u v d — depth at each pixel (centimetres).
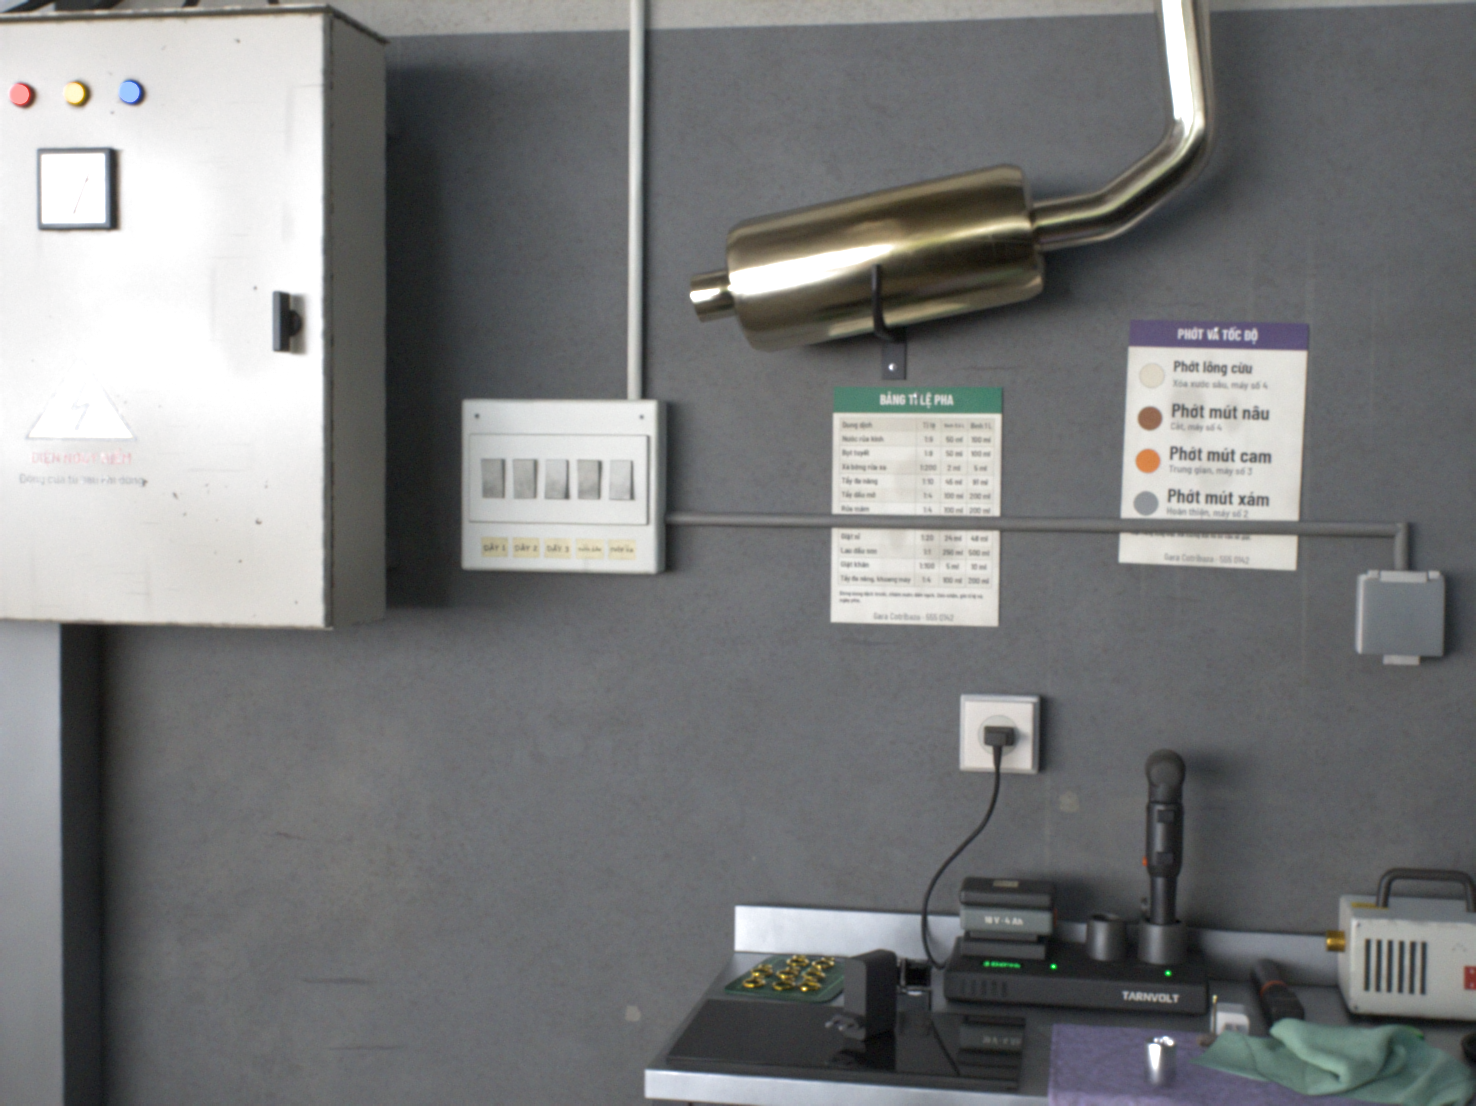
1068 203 228.4
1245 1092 195.4
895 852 249.0
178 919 267.9
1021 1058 207.1
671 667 253.3
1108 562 242.3
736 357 249.8
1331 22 234.4
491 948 259.7
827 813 250.4
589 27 251.3
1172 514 240.2
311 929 264.4
